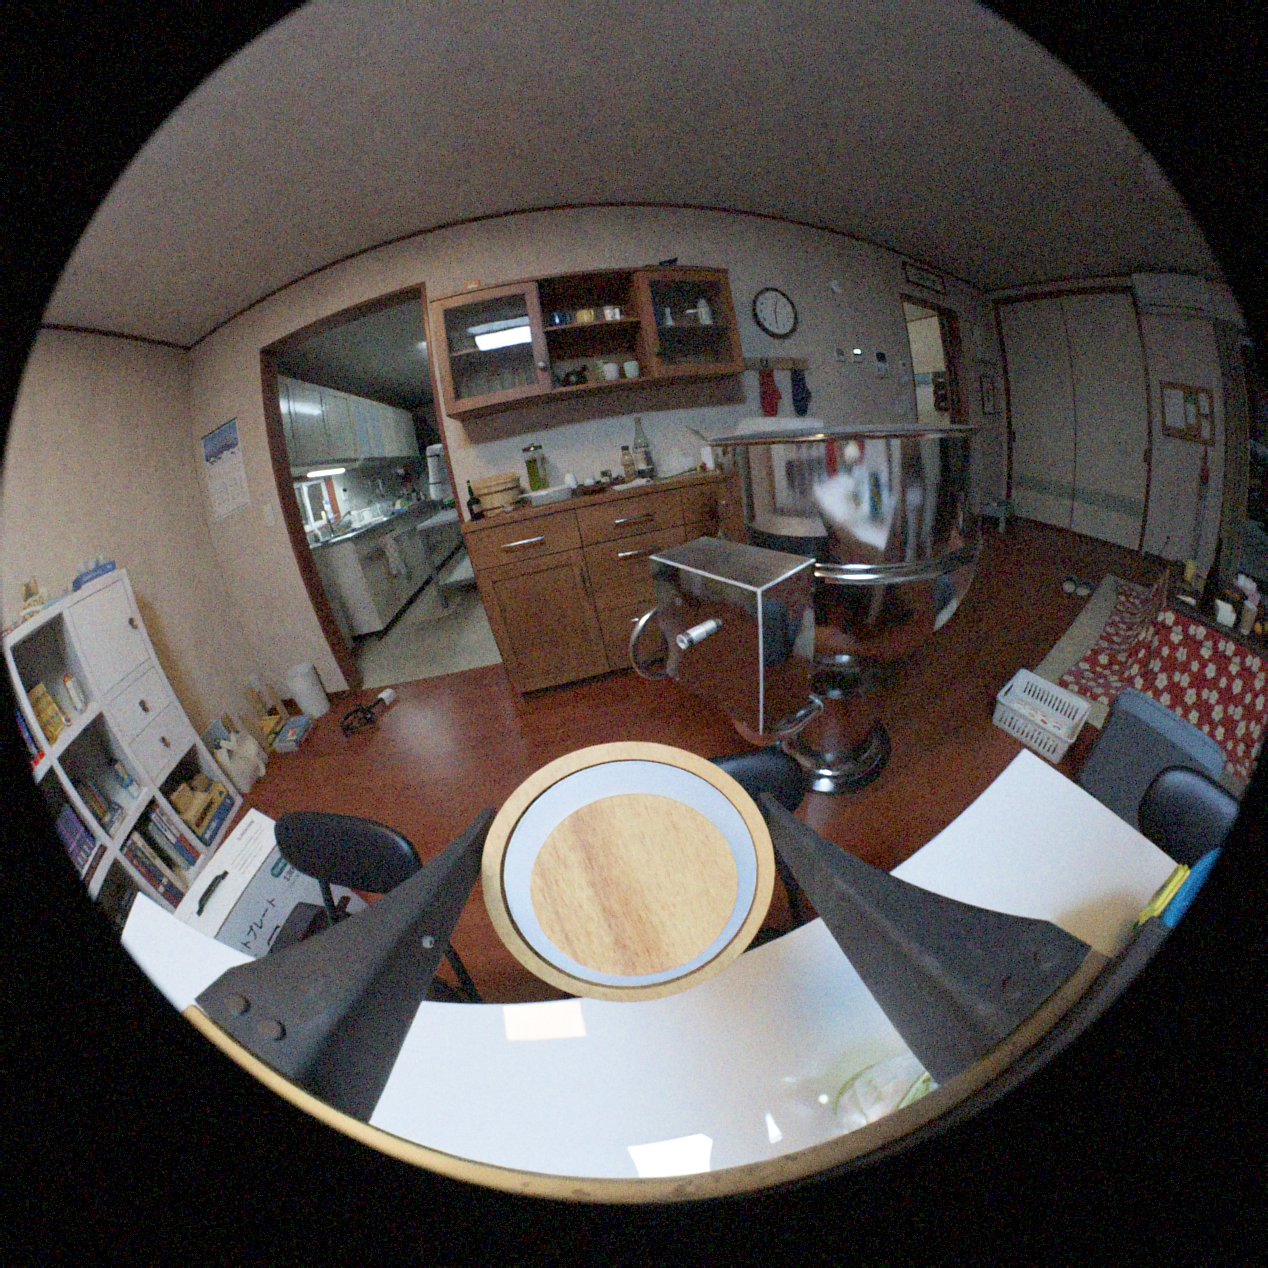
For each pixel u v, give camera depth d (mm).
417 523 3680
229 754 918
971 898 143
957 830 209
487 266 1409
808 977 142
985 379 2409
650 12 280
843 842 754
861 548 584
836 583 609
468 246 1348
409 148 671
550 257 1473
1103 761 393
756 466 670
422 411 5244
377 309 1383
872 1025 85
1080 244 746
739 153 1058
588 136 898
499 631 1493
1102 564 1468
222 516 1283
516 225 1374
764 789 377
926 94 382
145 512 749
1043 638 1169
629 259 1566
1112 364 1194
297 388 1902
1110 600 1116
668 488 1513
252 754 1039
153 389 698
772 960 164
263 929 257
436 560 4092
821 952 158
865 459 534
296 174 480
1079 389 1634
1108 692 677
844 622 633
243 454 1262
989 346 2231
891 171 982
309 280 1131
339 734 1417
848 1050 72
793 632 570
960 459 509
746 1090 63
